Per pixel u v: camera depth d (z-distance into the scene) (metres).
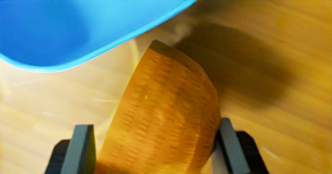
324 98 0.181
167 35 0.193
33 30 0.185
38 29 0.186
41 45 0.178
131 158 0.141
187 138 0.143
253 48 0.186
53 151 0.159
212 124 0.150
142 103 0.141
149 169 0.141
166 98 0.143
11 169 0.210
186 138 0.143
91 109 0.201
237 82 0.188
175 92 0.144
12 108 0.209
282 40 0.183
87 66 0.201
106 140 0.141
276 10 0.184
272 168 0.186
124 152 0.141
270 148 0.186
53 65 0.156
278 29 0.184
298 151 0.184
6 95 0.210
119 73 0.198
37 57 0.165
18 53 0.164
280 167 0.185
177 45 0.192
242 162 0.140
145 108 0.140
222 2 0.188
